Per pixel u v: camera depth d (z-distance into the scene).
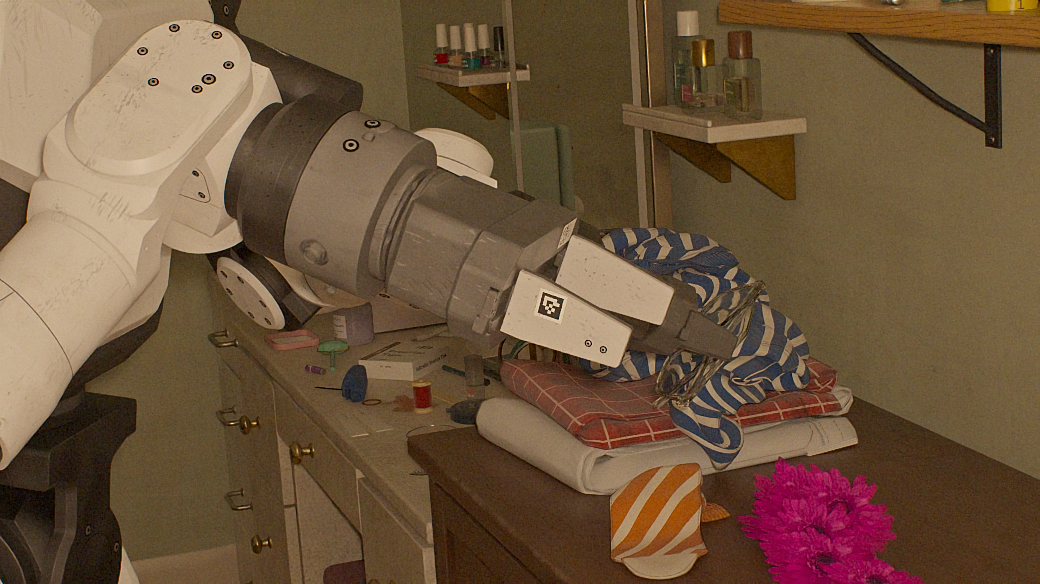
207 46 0.933
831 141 2.045
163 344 3.645
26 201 1.103
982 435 1.825
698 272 1.840
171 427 3.678
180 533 3.720
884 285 1.973
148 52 0.927
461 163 1.318
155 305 1.245
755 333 1.752
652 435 1.738
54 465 1.187
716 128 2.054
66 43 1.075
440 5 3.420
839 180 2.039
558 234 0.937
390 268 0.908
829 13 1.575
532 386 1.855
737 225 2.307
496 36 2.958
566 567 1.539
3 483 1.191
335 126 0.924
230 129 0.931
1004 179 1.732
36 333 0.859
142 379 3.643
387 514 2.195
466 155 1.318
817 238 2.106
